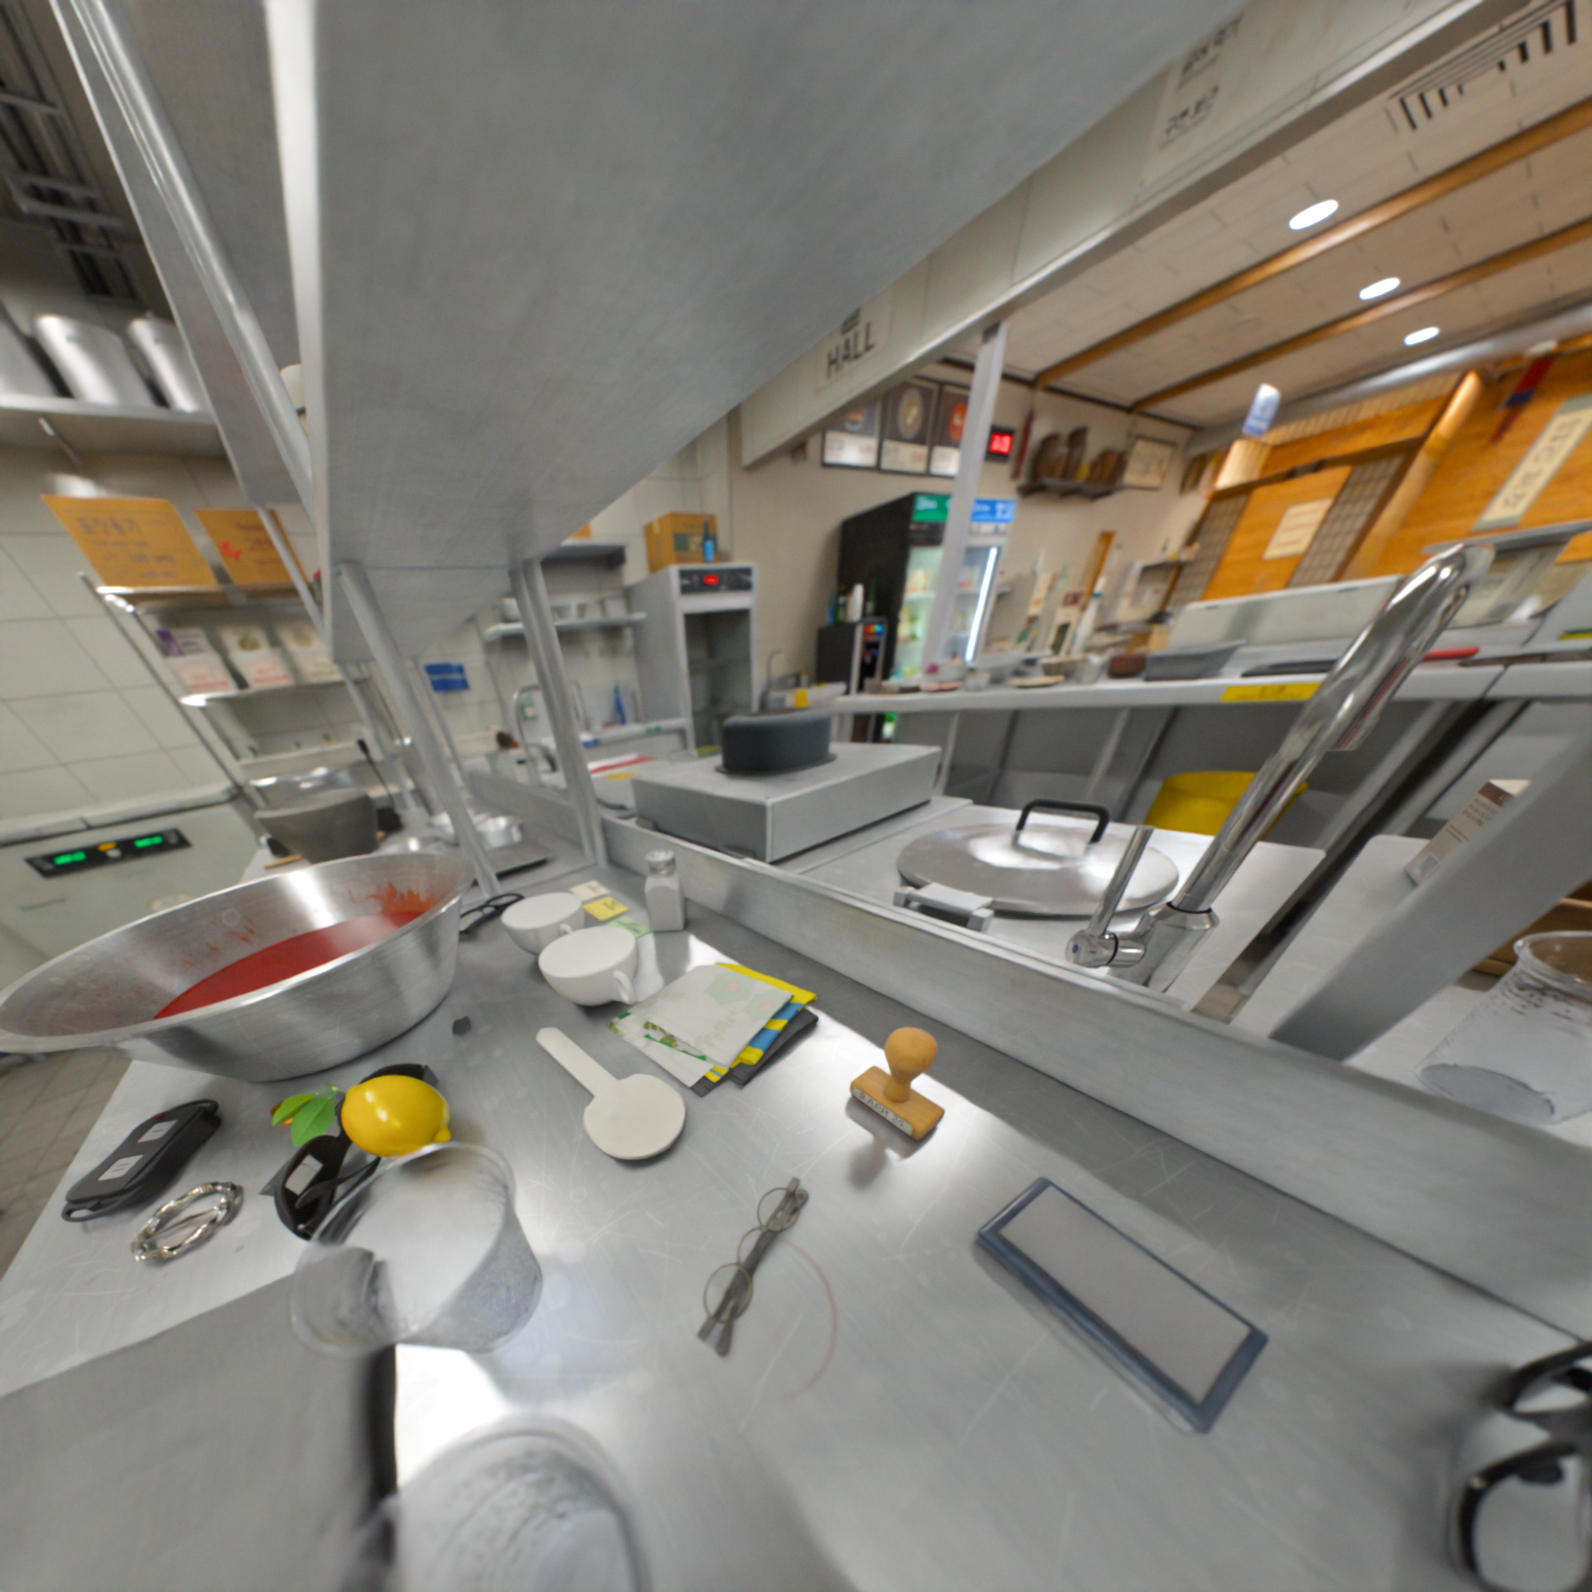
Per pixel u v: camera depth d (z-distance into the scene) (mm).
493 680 2896
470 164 139
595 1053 405
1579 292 3595
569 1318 237
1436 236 2743
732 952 519
